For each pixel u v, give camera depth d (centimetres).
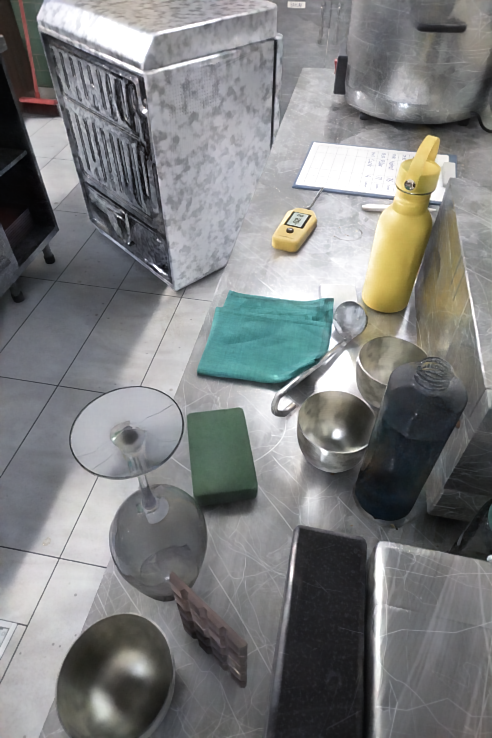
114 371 187.6
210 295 219.5
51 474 156.8
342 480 53.2
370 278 70.4
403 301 71.2
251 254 83.1
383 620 16.9
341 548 18.7
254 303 73.7
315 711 15.3
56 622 127.2
